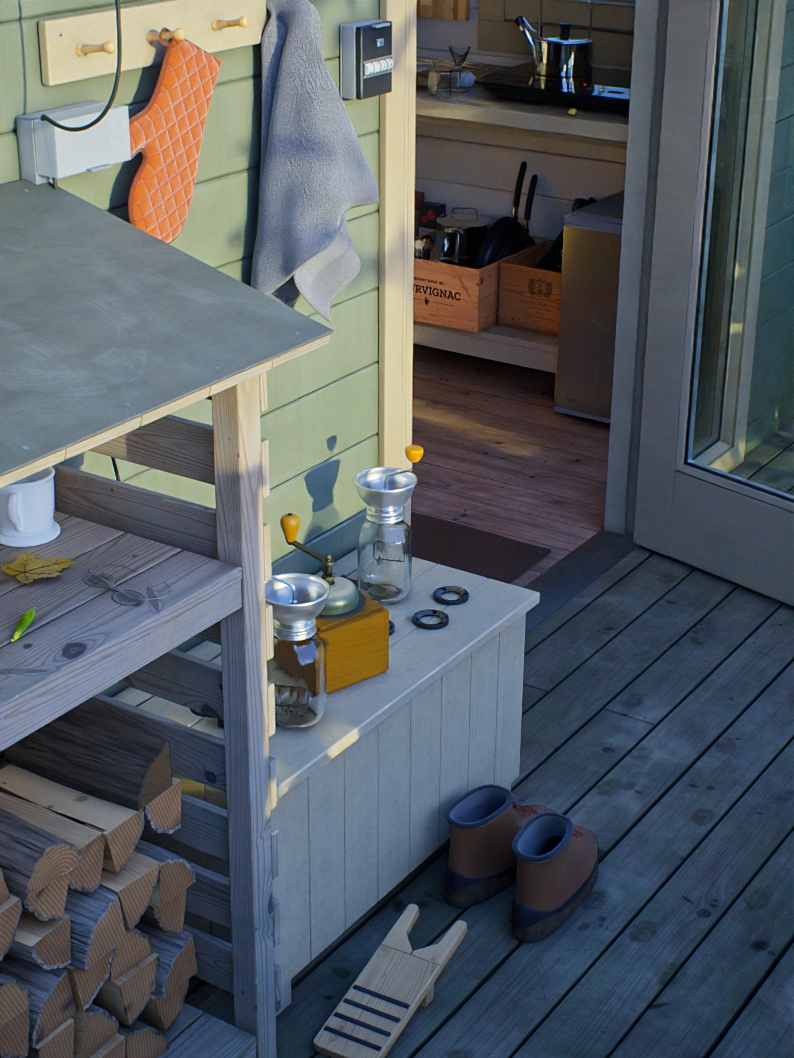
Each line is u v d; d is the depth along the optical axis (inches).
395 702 110.80
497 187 227.60
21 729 79.18
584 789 134.17
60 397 75.55
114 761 95.66
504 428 205.23
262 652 93.98
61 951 91.97
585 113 195.65
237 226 110.90
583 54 201.47
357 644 111.41
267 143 108.87
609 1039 108.23
